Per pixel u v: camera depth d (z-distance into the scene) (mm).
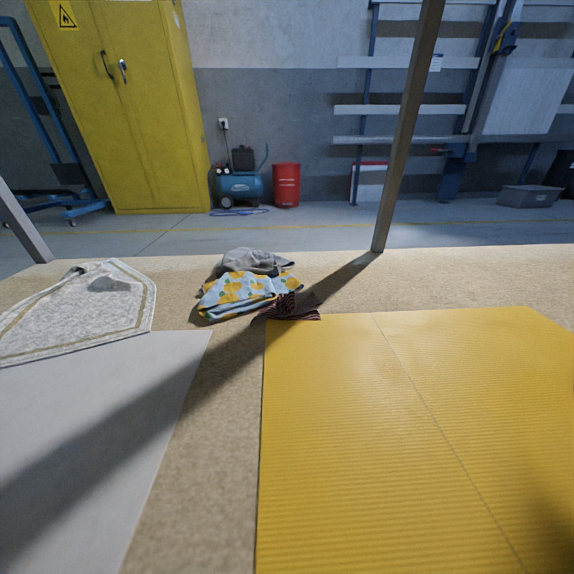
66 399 349
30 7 1448
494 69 1922
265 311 518
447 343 441
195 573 205
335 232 1655
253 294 570
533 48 2050
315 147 2385
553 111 2151
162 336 467
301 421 316
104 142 1865
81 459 280
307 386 363
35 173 2371
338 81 2100
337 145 2386
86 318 519
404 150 661
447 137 2178
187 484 260
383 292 609
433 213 2124
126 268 743
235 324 502
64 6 1454
